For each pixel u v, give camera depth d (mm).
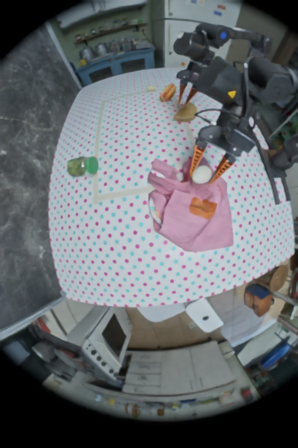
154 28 326
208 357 545
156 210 352
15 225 197
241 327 901
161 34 330
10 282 109
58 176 400
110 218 371
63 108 413
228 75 88
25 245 224
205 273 340
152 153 404
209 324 413
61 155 417
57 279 324
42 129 305
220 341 871
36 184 313
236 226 362
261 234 354
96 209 376
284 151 288
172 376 360
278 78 53
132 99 461
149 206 375
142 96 463
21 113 157
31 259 233
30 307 135
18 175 218
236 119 155
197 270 342
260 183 385
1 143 114
